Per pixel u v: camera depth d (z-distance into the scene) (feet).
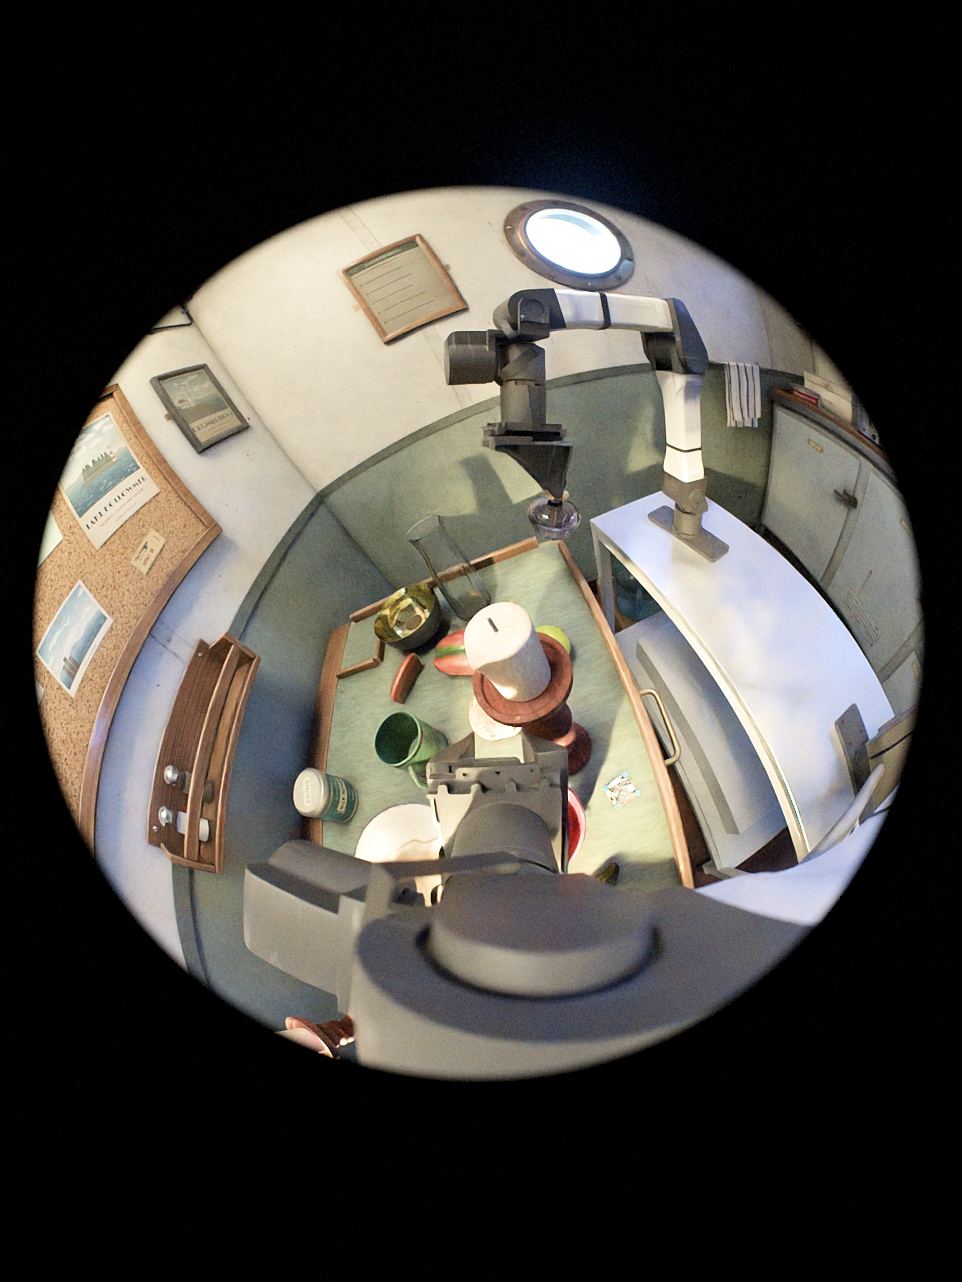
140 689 0.737
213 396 1.215
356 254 0.745
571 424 2.541
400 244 0.745
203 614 1.275
